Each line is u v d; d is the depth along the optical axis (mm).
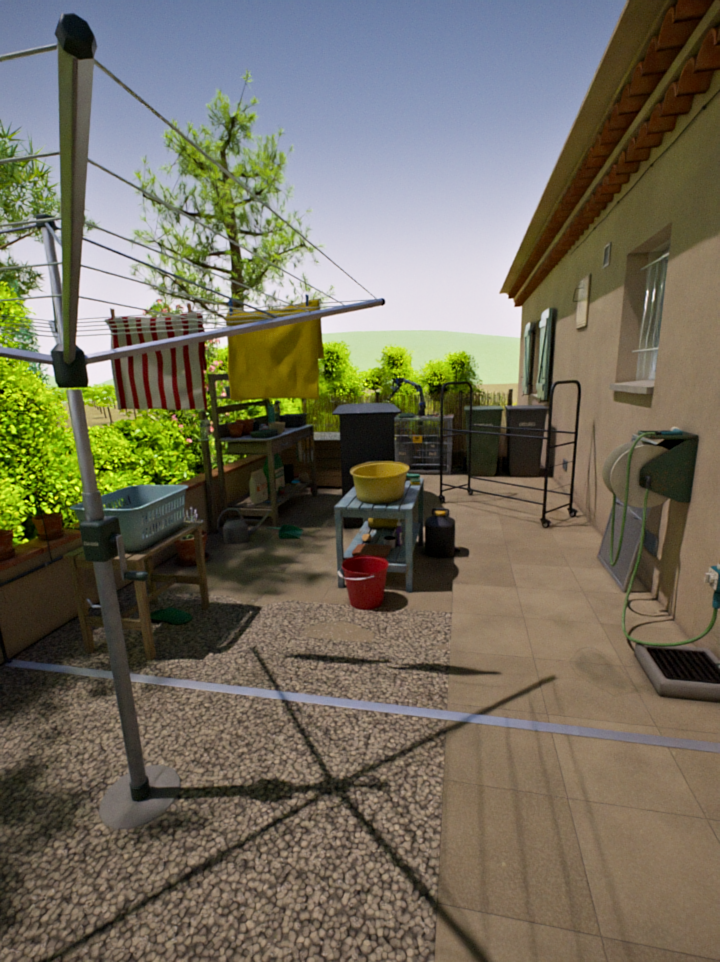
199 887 1309
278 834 1453
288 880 1320
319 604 2917
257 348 1892
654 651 2237
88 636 2444
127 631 2672
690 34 2234
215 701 2066
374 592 2799
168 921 1229
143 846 1430
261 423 5288
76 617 2882
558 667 2226
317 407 7212
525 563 3440
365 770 1680
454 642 2461
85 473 1332
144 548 2374
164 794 1603
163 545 2437
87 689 2174
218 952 1159
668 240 3155
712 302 2276
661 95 2570
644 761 1681
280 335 1856
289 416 5083
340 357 7402
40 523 2668
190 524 2771
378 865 1353
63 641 2588
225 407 4480
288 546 3940
